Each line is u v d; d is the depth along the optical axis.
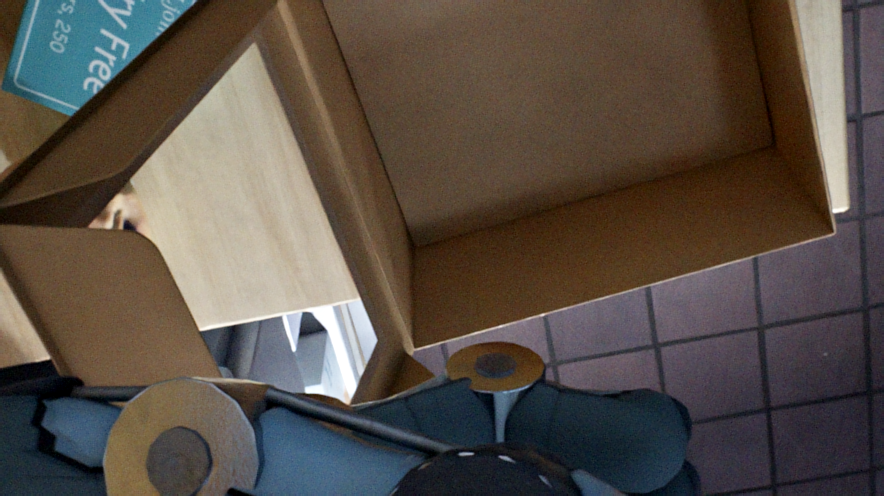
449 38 0.580
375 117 0.600
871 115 1.593
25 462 0.131
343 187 0.505
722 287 1.716
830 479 1.896
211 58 0.358
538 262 0.586
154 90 0.347
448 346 1.755
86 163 0.309
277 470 0.125
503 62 0.587
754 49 0.587
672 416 0.171
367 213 0.533
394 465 0.124
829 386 1.806
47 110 0.598
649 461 0.167
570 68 0.589
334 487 0.124
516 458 0.116
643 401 0.171
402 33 0.579
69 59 0.532
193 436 0.125
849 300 1.733
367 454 0.125
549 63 0.588
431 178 0.617
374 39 0.580
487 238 0.623
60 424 0.133
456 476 0.116
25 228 0.297
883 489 1.909
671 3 0.574
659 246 0.564
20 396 0.135
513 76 0.591
